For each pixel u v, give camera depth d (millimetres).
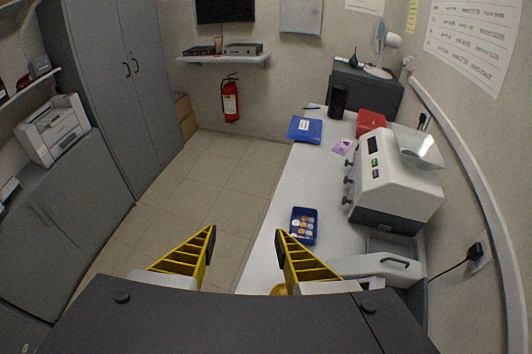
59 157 966
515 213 243
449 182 560
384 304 64
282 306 66
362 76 1140
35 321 731
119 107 1326
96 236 1324
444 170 603
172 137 2056
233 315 60
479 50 346
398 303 64
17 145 868
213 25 1605
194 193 1846
